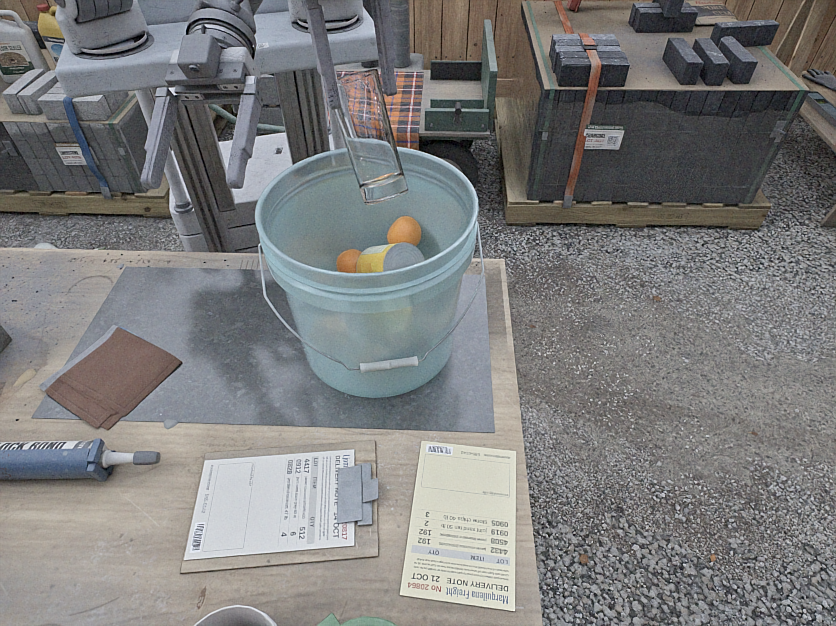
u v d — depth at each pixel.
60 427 0.850
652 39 2.341
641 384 1.843
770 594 1.395
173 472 0.796
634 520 1.526
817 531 1.501
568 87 2.030
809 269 2.241
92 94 0.918
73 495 0.773
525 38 2.543
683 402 1.791
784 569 1.436
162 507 0.759
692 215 2.376
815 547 1.474
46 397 0.888
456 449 0.814
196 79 0.554
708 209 2.351
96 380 0.894
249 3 0.590
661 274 2.223
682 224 2.412
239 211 1.533
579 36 2.158
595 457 1.657
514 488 0.771
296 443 0.826
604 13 2.567
